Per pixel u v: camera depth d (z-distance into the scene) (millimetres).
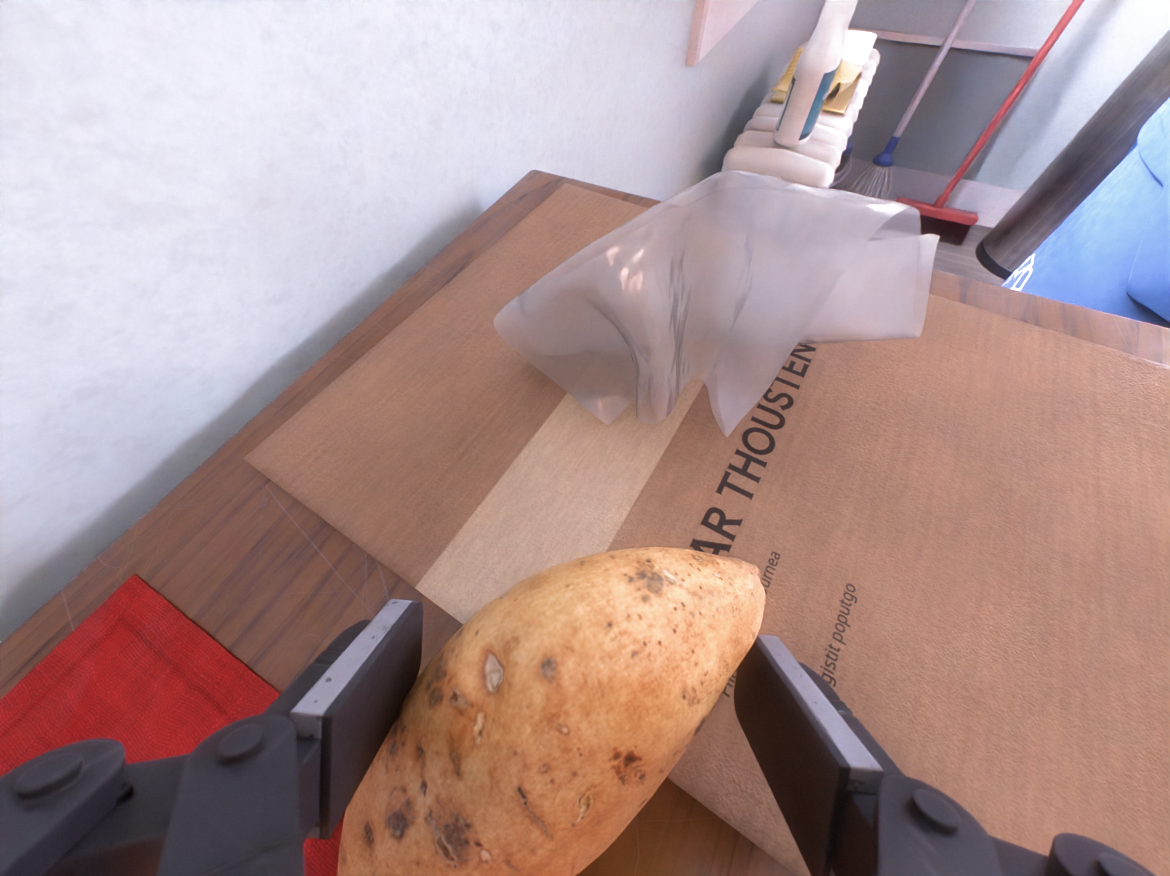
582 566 92
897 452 155
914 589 130
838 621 125
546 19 276
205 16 137
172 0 129
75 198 127
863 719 112
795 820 73
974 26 1279
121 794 52
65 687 124
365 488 153
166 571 142
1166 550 134
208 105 146
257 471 162
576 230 236
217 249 164
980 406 165
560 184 269
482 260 224
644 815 106
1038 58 1184
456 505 149
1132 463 150
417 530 144
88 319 140
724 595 87
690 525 143
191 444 184
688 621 81
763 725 86
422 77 213
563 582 88
